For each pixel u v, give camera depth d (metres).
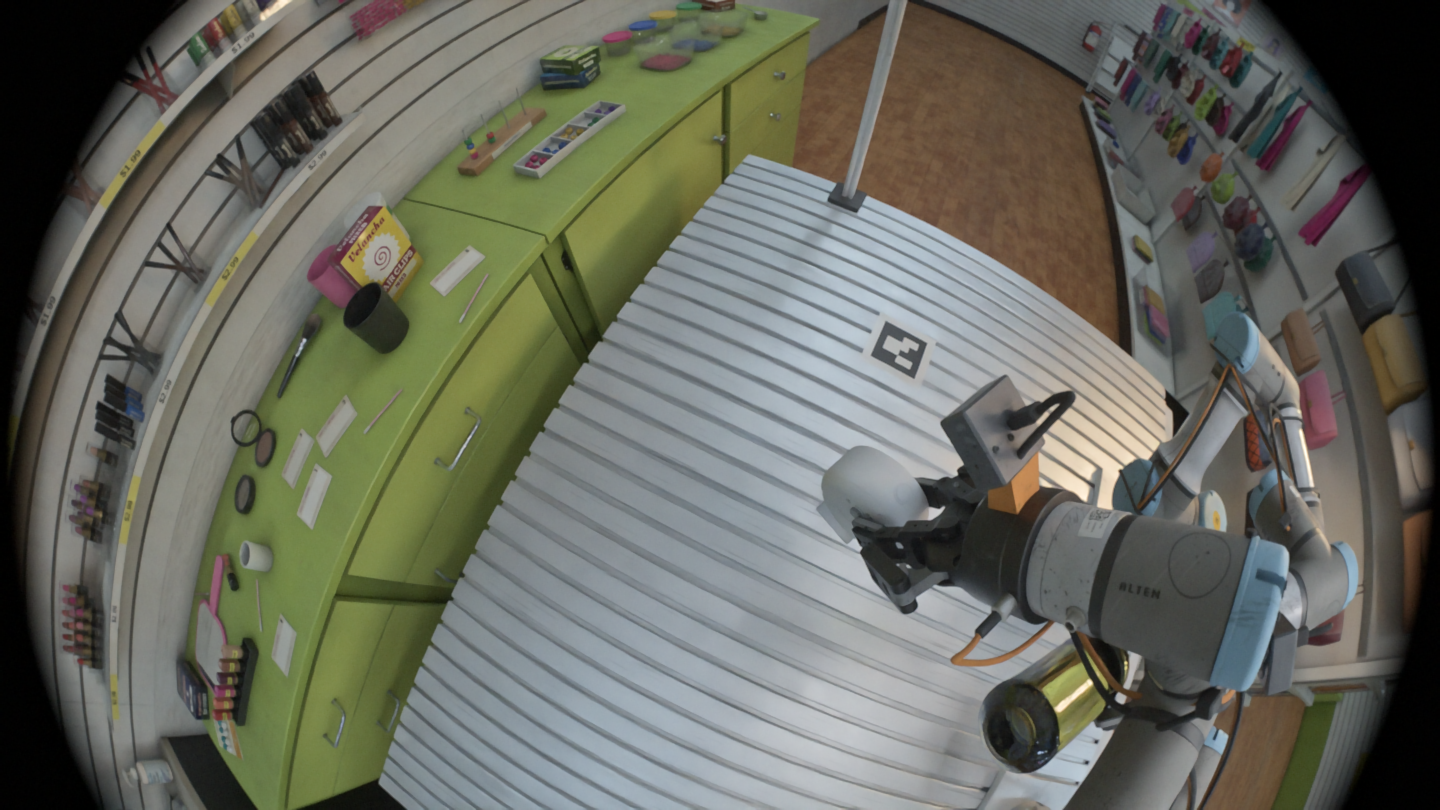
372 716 0.649
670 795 0.484
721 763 0.493
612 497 0.586
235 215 0.332
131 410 0.203
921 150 1.852
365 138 0.504
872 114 0.539
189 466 0.405
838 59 2.179
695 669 0.524
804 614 0.544
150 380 0.251
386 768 0.456
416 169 0.669
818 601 0.549
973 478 0.208
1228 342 0.256
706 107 0.815
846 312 0.666
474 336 0.595
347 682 0.557
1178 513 0.356
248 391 0.519
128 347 0.187
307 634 0.441
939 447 0.605
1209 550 0.099
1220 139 0.768
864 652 0.528
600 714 0.505
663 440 0.607
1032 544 0.188
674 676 0.532
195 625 0.413
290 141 0.319
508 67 0.683
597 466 0.597
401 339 0.566
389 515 0.580
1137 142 1.714
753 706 0.511
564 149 0.666
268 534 0.481
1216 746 0.140
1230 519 0.802
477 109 0.702
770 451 0.603
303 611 0.451
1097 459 0.601
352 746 0.587
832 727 0.501
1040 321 0.675
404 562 0.654
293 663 0.425
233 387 0.478
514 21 0.588
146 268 0.192
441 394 0.598
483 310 0.585
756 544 0.570
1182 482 0.339
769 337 0.651
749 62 0.809
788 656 0.529
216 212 0.293
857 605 0.546
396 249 0.542
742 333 0.653
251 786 0.329
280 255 0.473
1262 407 0.247
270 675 0.413
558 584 0.552
